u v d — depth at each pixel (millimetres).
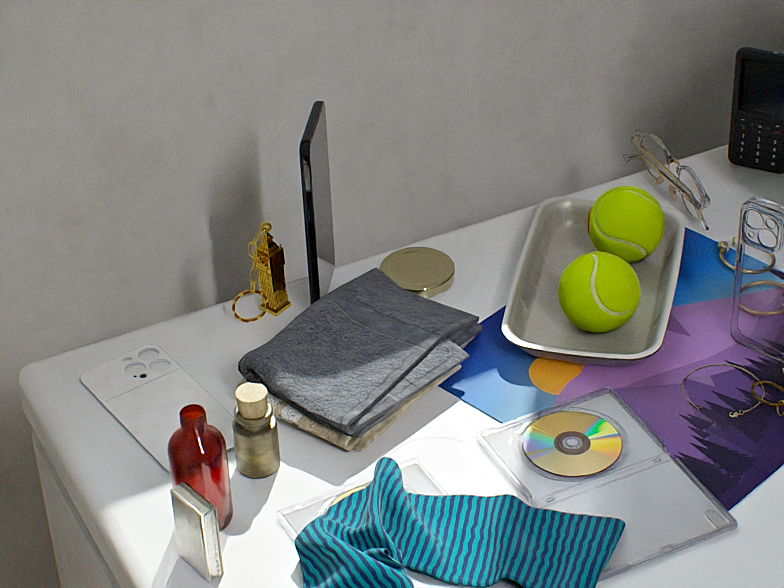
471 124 1860
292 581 1337
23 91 1611
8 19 1569
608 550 1332
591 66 1892
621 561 1340
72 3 1589
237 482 1425
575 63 1880
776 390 1490
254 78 1713
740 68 1701
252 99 1725
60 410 1501
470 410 1485
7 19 1569
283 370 1463
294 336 1503
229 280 1822
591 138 1943
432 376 1479
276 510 1398
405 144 1834
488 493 1406
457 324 1531
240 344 1564
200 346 1564
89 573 1506
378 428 1457
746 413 1468
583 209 1678
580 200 1680
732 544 1353
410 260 1637
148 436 1467
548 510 1376
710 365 1516
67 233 1708
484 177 1904
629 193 1602
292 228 1825
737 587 1317
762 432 1449
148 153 1703
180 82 1679
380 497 1364
